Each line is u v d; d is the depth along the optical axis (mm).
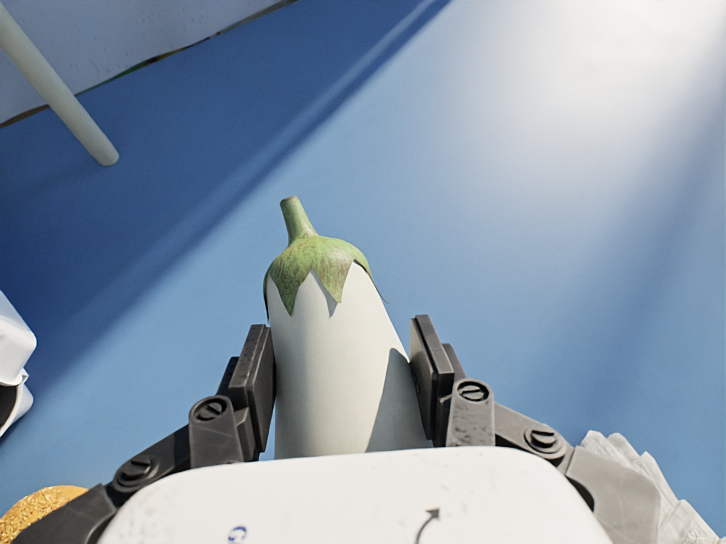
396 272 366
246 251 366
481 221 393
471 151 428
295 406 146
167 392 313
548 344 345
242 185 395
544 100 465
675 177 429
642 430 320
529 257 379
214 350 328
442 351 134
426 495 79
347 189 400
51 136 407
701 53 515
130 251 360
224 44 475
